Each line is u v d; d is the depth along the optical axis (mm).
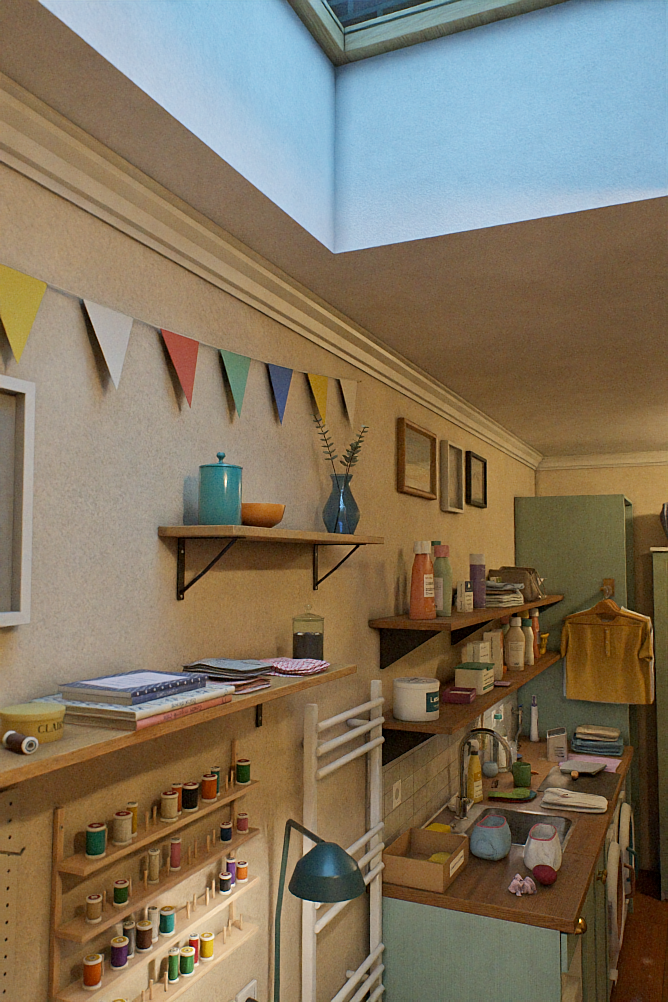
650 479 5034
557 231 1682
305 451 2183
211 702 1340
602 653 4266
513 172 1644
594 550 4491
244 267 1815
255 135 1490
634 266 1878
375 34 1758
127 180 1424
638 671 4184
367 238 1776
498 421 3965
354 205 1795
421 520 3095
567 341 2520
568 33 1616
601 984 2982
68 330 1361
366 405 2602
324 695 2252
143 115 1251
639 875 4800
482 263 1865
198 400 1715
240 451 1869
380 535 2687
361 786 2480
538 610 4598
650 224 1645
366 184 1786
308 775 2011
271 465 2004
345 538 1973
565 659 4426
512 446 4540
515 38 1663
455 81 1713
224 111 1391
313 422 2234
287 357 2100
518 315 2257
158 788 1553
